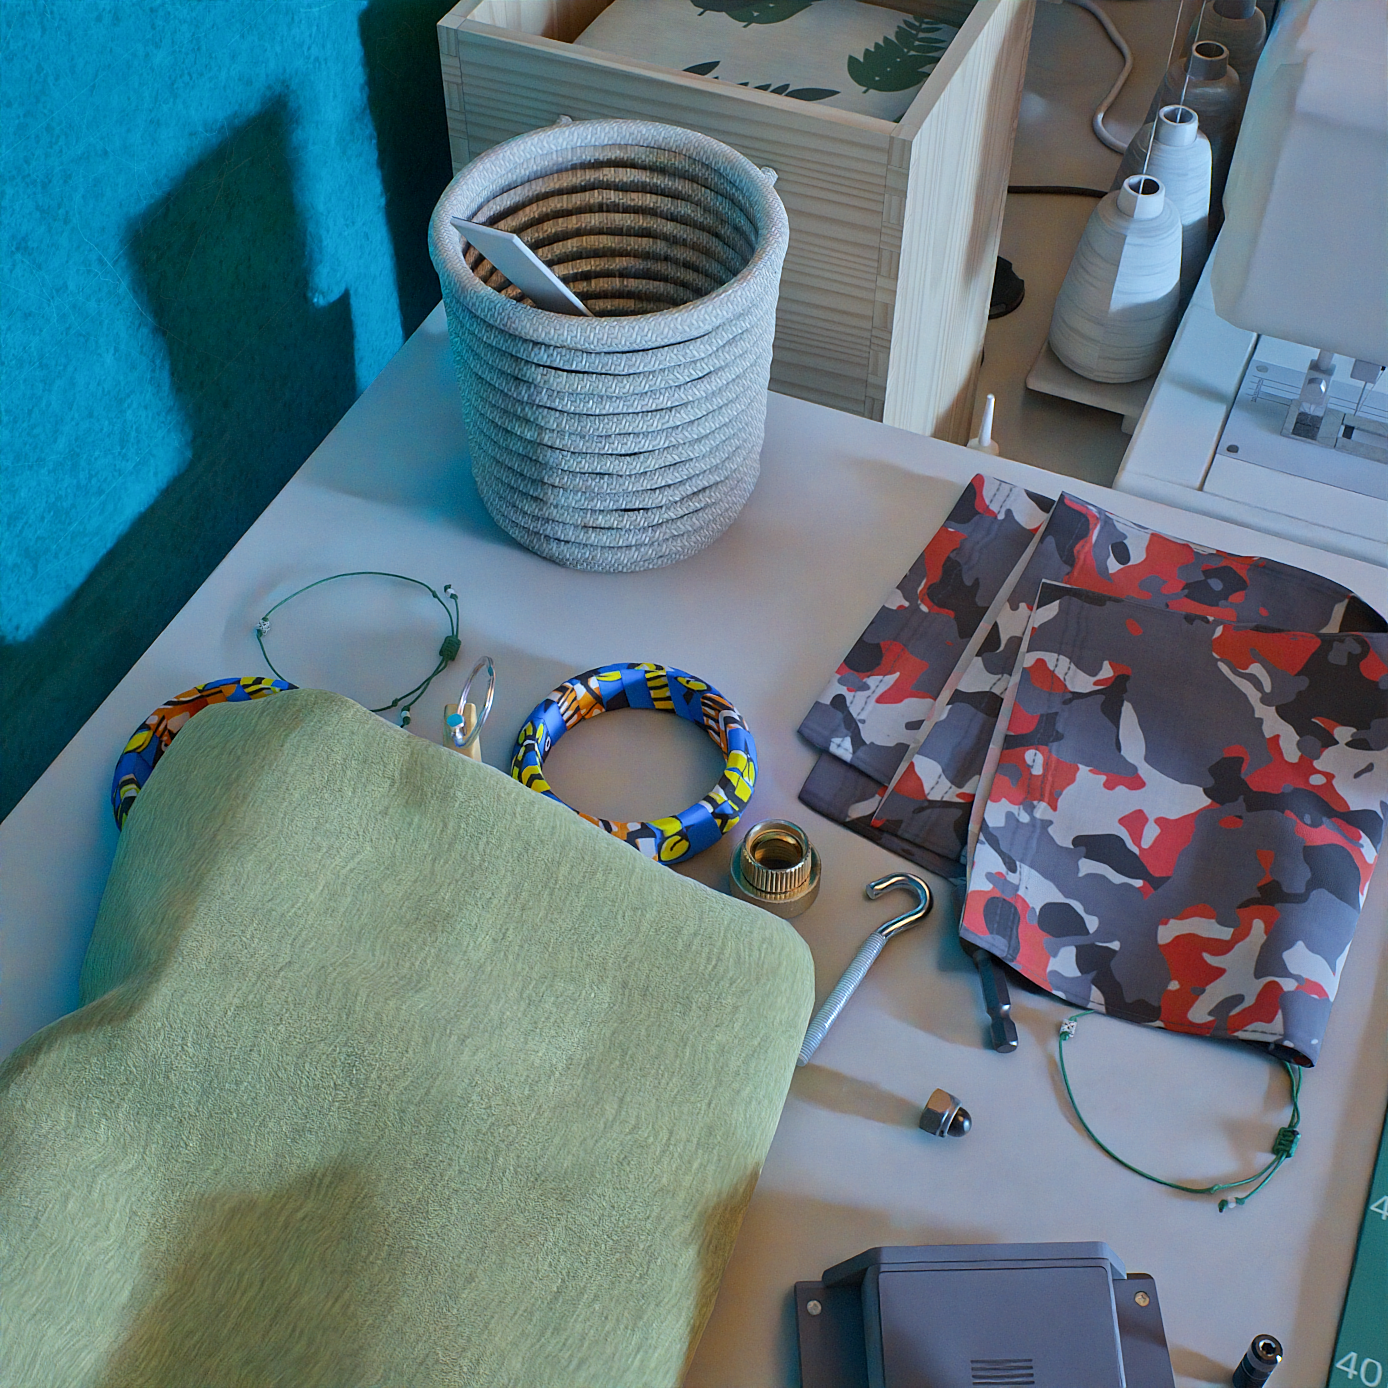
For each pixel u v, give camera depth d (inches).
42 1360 18.45
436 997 21.01
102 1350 19.08
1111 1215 21.43
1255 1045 22.72
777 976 22.34
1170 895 23.86
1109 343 39.14
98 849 24.72
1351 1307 20.61
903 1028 23.00
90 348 26.88
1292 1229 21.32
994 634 26.87
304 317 32.12
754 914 22.86
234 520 32.07
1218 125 41.31
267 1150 20.39
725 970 22.14
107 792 25.34
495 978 21.52
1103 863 24.18
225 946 20.82
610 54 29.45
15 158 24.18
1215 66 40.74
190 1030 20.35
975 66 30.23
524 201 27.32
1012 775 25.10
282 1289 19.39
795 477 29.37
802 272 30.56
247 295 30.25
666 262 28.43
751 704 26.36
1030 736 25.55
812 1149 21.95
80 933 23.87
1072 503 28.28
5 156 24.00
